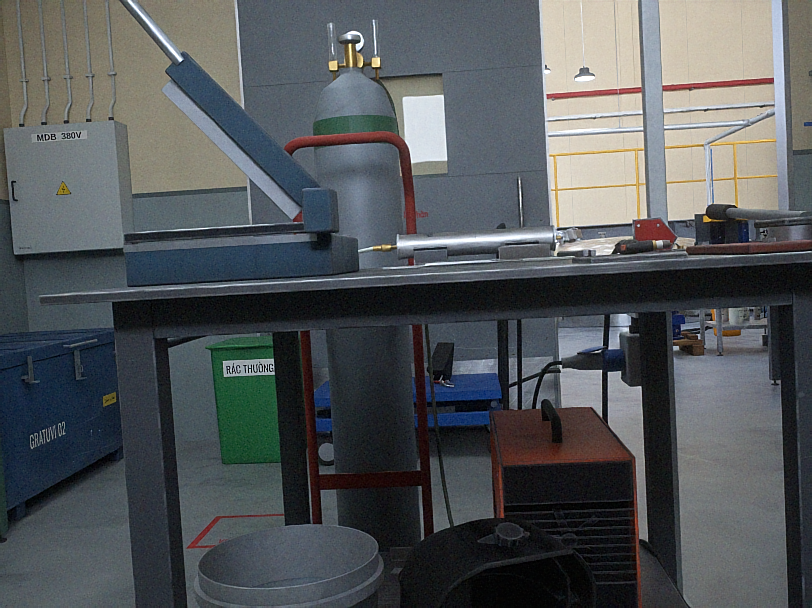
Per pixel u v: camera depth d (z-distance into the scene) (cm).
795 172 401.6
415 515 219.5
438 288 99.8
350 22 405.6
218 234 118.9
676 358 628.5
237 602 109.0
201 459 385.9
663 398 180.8
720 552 233.5
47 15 422.4
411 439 218.7
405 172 198.4
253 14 408.6
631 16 1841.5
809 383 97.4
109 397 380.0
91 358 364.2
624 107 1854.0
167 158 422.4
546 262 122.7
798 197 402.2
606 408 203.3
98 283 428.7
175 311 102.2
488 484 316.0
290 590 107.9
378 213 210.4
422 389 206.4
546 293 98.9
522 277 93.0
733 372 546.9
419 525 222.3
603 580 136.8
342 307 100.7
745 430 379.9
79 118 424.4
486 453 365.1
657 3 191.5
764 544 237.6
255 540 131.1
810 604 98.9
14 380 301.7
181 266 119.1
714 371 555.7
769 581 211.9
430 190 407.7
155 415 103.1
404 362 216.4
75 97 423.9
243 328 101.7
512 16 400.1
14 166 411.7
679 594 159.6
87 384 359.1
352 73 214.8
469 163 405.6
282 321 101.3
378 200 210.3
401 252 176.6
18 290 424.4
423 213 408.5
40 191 411.6
